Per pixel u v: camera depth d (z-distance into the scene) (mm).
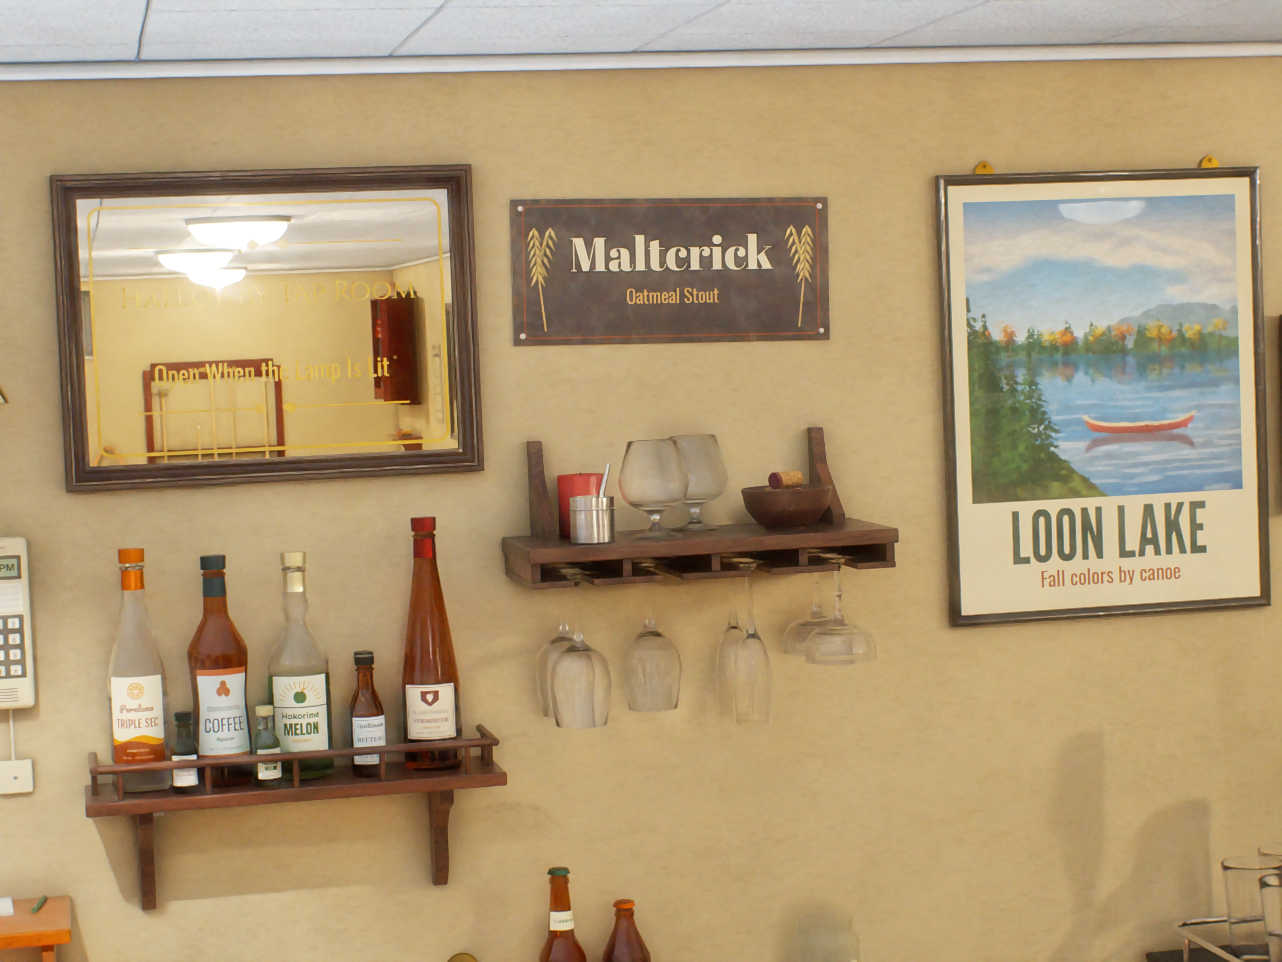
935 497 3717
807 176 3655
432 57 3518
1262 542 3813
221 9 2939
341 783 3410
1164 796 3813
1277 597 3836
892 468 3701
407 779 3421
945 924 3750
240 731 3422
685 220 3617
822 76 3652
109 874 3495
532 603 3600
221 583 3427
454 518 3571
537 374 3586
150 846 3452
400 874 3579
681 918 3666
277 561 3523
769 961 3697
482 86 3551
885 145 3676
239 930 3535
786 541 3445
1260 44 3769
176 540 3493
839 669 3699
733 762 3672
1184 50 3744
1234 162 3790
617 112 3593
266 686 3528
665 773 3652
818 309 3663
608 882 3642
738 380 3647
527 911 3619
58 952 3485
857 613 3700
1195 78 3771
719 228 3627
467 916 3601
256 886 3538
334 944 3564
